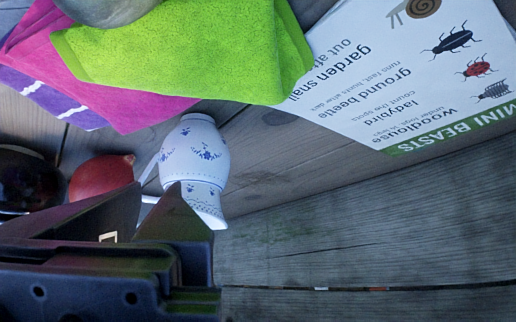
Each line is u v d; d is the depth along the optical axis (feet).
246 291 1.910
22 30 0.515
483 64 0.595
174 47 0.503
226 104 0.830
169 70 0.532
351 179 1.367
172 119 0.917
